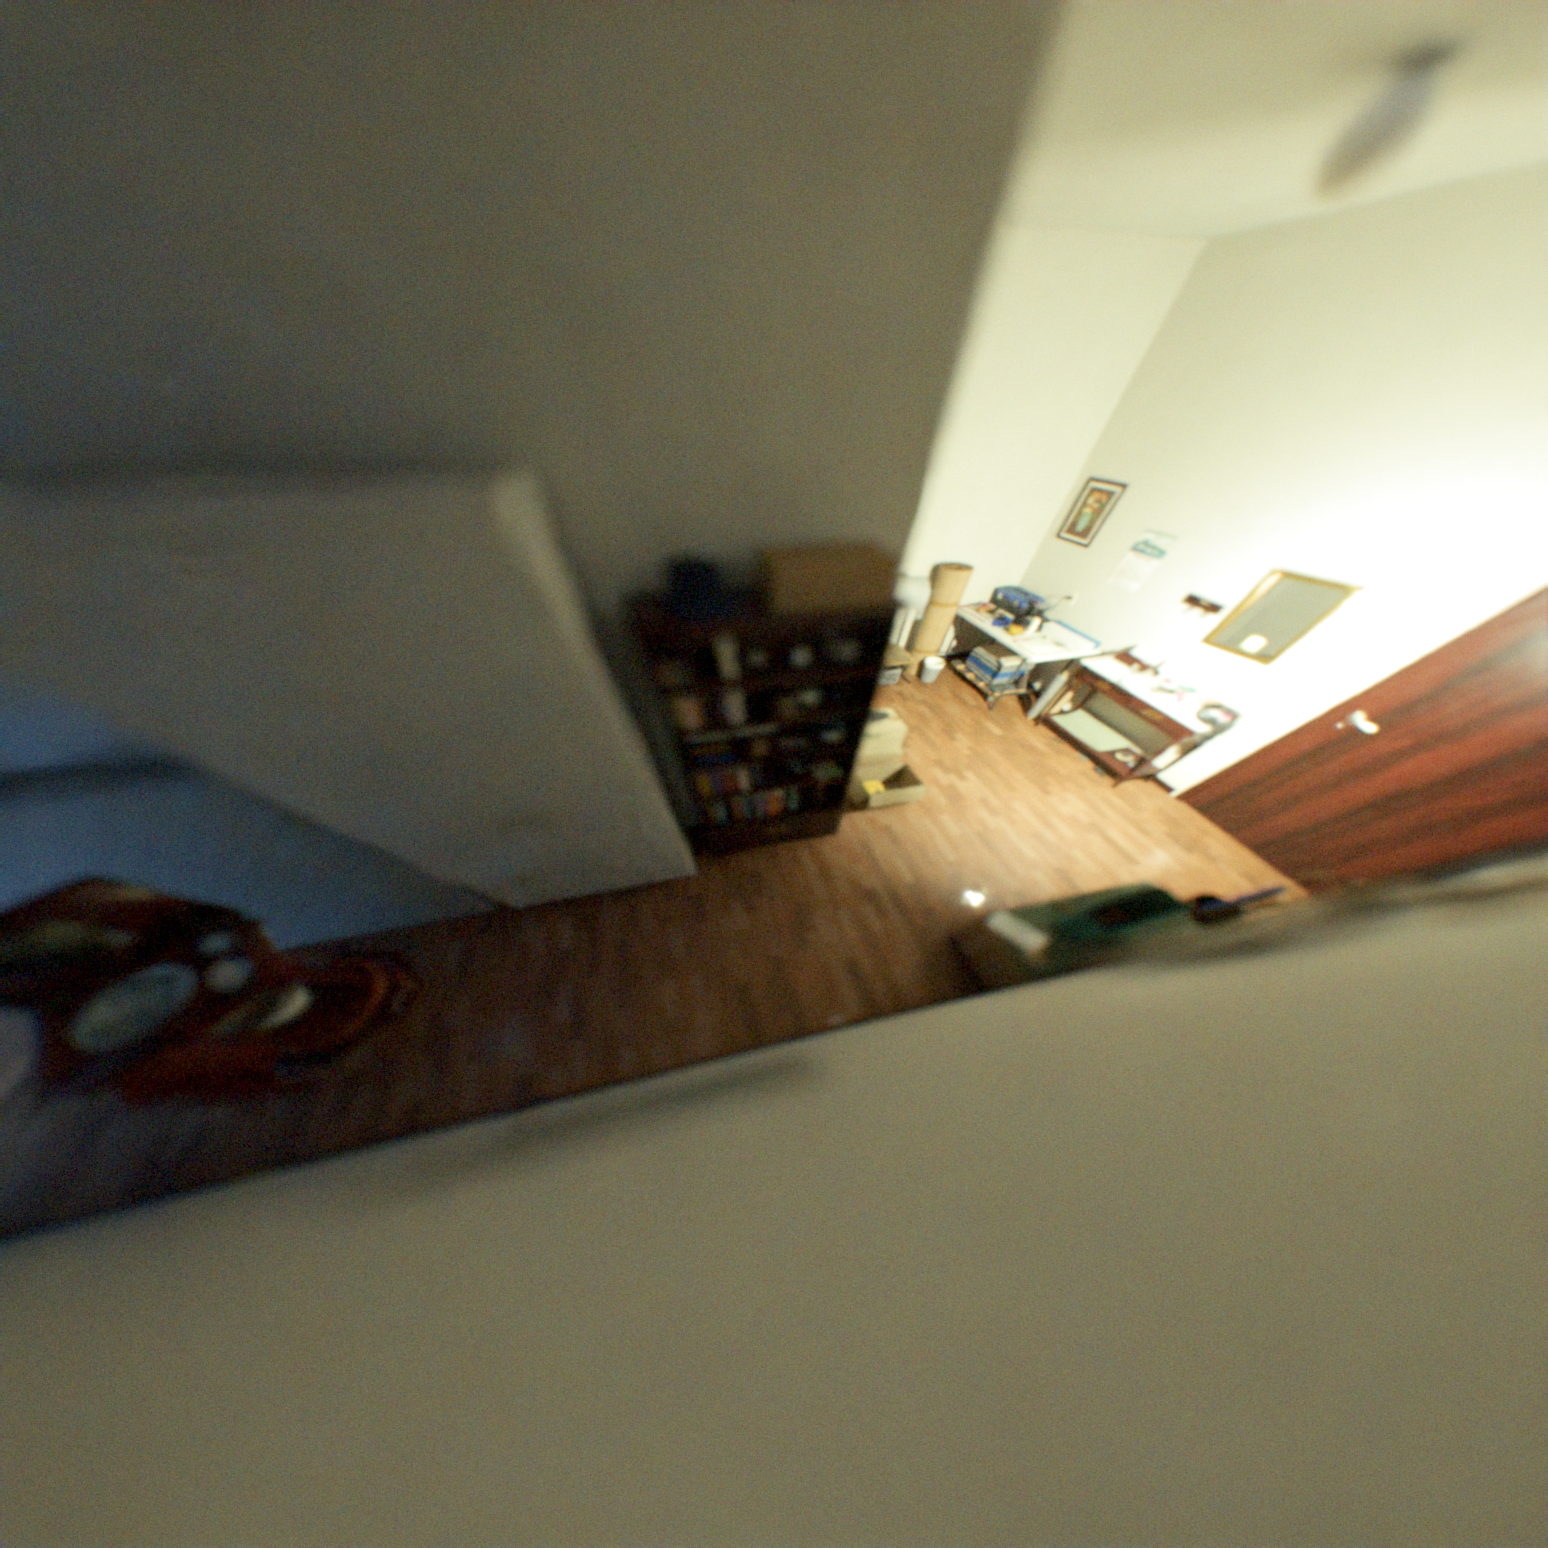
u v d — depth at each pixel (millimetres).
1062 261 2072
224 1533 100
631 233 713
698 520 1125
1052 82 1005
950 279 838
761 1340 120
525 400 859
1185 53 915
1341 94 1045
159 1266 412
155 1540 103
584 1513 84
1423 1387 72
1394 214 1625
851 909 2324
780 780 2047
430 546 723
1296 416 1986
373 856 1731
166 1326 245
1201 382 2270
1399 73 940
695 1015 1935
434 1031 1886
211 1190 1378
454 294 728
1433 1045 207
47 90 530
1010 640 3273
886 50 622
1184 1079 243
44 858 1396
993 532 3267
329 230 652
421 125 598
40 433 764
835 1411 93
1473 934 475
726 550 1210
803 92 636
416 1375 142
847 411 988
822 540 1244
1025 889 2417
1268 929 795
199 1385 170
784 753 1796
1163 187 1548
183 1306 274
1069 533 3176
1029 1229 140
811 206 727
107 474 826
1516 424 1508
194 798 1344
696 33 583
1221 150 1299
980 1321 108
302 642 817
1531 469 1503
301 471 839
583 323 787
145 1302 303
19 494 668
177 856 1511
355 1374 151
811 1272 146
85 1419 165
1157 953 985
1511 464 1535
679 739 1660
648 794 1552
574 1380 122
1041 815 2829
